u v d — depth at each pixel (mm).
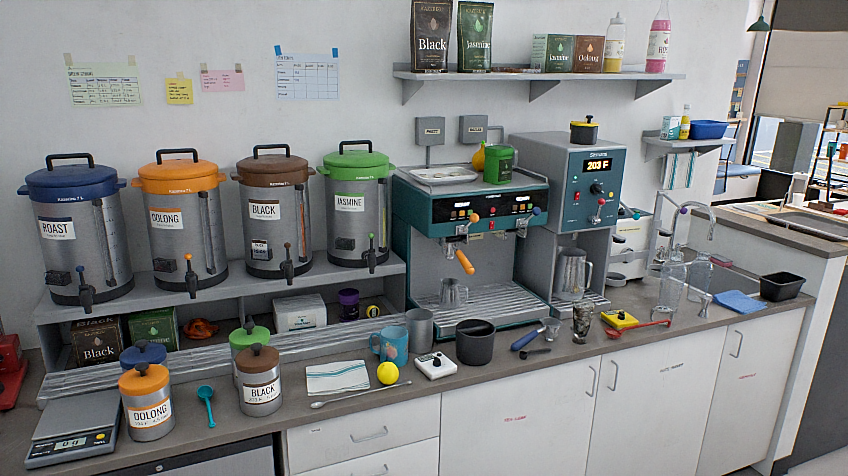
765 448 2494
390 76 1962
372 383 1621
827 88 6360
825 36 6323
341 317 1977
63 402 1445
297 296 1981
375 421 1596
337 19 1834
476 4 1879
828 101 6364
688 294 2262
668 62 2426
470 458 1790
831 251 2187
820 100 6442
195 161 1667
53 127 1618
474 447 1782
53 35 1552
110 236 1576
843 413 2656
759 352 2244
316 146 1936
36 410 1475
